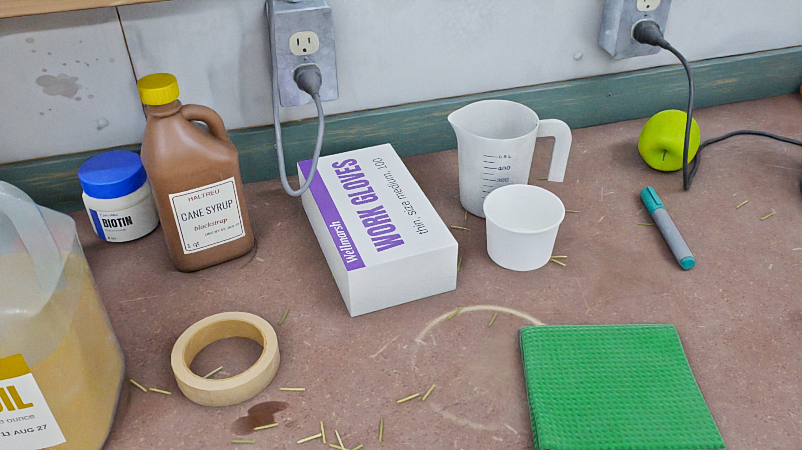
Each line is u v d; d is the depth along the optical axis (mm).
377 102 932
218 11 805
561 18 934
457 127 809
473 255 810
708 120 1049
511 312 736
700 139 1006
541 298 752
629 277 777
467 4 885
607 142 1003
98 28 779
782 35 1056
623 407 624
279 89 829
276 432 622
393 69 910
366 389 659
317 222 804
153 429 626
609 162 962
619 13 906
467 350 695
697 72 1034
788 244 818
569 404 628
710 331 711
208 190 739
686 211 871
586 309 738
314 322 729
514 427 623
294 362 686
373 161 851
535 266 786
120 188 795
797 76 1094
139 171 809
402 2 860
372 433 620
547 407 622
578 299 750
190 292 767
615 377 651
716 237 830
